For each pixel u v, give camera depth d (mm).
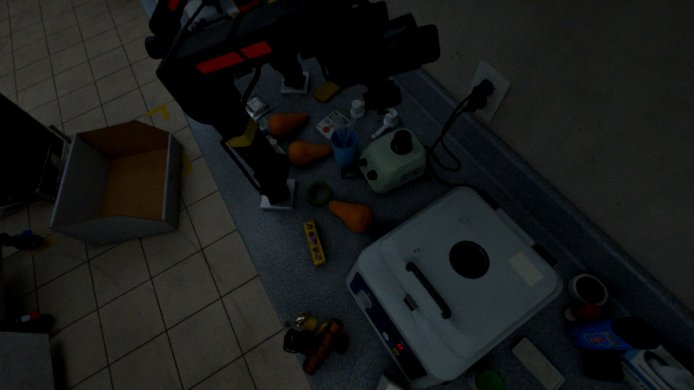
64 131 2312
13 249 1899
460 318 504
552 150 634
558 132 602
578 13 471
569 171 624
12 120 1757
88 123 2324
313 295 722
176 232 1836
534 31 544
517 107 657
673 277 546
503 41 608
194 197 1932
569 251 701
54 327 1656
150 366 1519
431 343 522
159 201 1941
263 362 1476
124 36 2772
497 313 502
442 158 851
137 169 2073
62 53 2754
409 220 599
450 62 767
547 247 716
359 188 836
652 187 502
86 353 1578
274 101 1011
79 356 1575
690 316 543
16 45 2885
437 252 556
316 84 1026
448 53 757
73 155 1821
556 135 609
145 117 2290
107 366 1542
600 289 655
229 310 1601
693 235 485
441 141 823
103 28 2863
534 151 676
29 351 1396
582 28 476
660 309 574
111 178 2062
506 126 711
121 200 1974
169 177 1871
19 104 2503
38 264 1835
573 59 511
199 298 1645
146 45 887
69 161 1784
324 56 370
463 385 614
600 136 535
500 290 517
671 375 530
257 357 1488
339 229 789
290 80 978
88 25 2910
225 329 1561
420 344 523
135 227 1729
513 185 756
